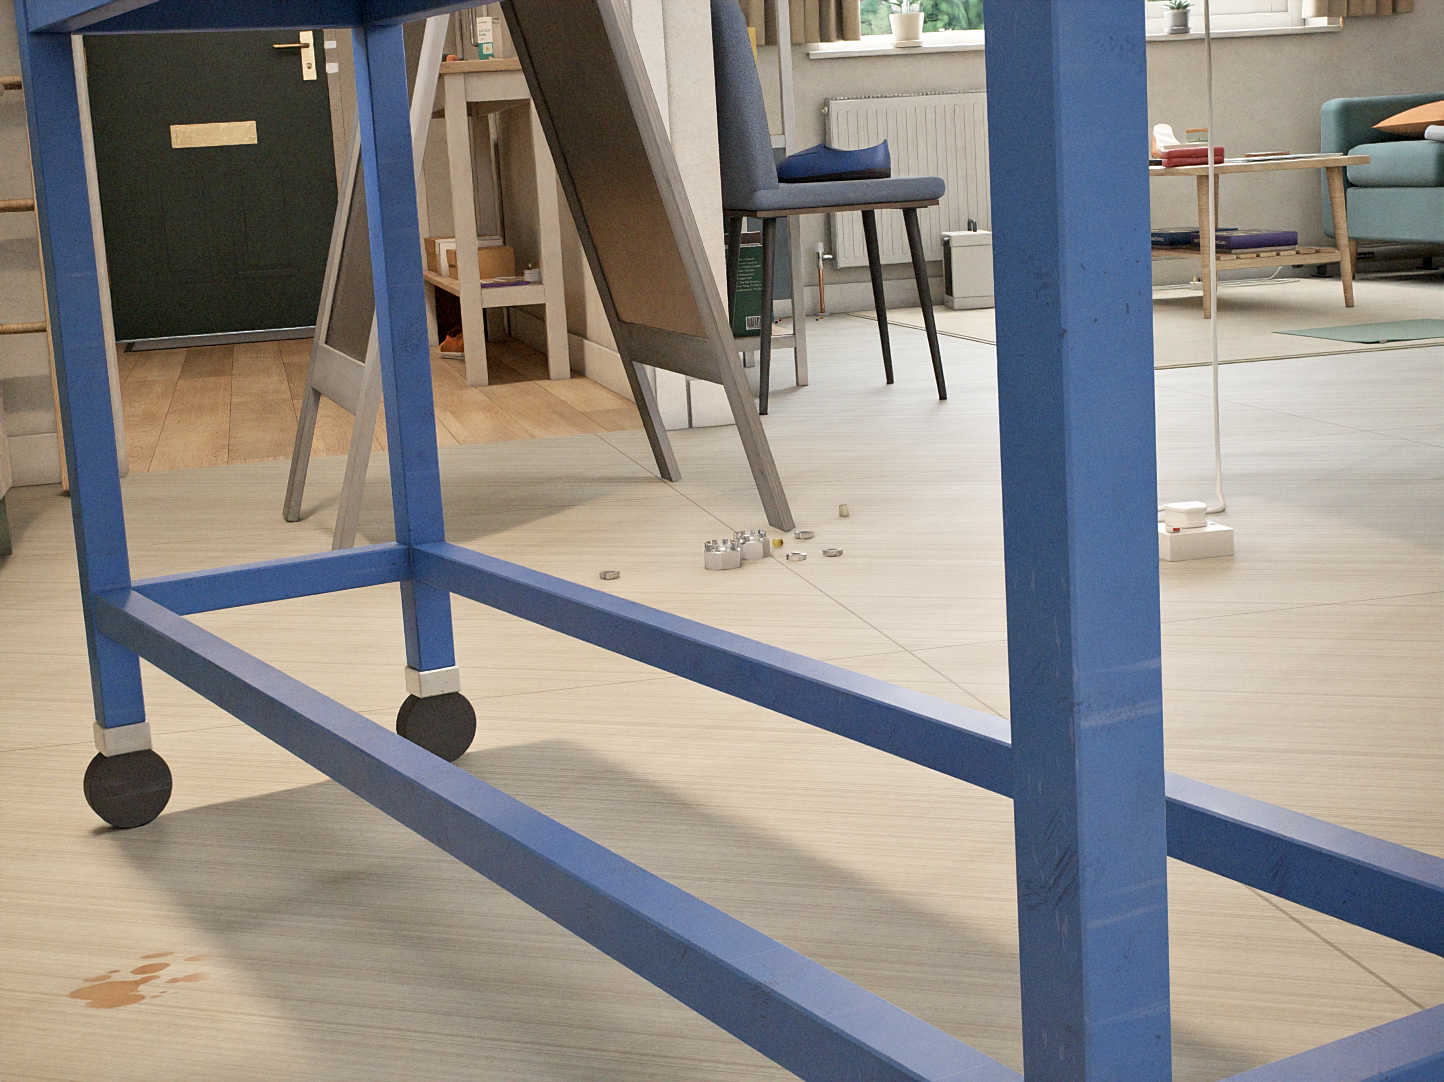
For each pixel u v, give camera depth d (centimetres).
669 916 92.3
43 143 169.9
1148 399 63.8
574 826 173.9
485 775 190.2
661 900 94.4
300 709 132.7
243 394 555.5
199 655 150.2
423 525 190.0
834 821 171.0
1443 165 647.3
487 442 425.4
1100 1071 66.1
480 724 207.9
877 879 156.8
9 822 184.7
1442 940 90.4
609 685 220.3
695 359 313.8
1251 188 735.5
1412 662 209.8
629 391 483.6
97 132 765.2
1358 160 591.3
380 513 343.2
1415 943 91.7
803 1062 82.0
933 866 158.9
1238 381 450.6
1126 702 64.9
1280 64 730.7
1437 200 651.2
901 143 696.6
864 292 710.3
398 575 189.5
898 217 700.5
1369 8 722.0
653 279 320.2
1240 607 238.4
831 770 185.2
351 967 145.7
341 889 161.9
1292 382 443.1
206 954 149.9
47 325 382.8
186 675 153.6
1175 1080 120.6
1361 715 192.2
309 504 357.5
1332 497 304.6
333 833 175.9
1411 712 192.2
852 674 133.0
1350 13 722.1
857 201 437.4
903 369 516.7
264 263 784.5
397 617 261.0
